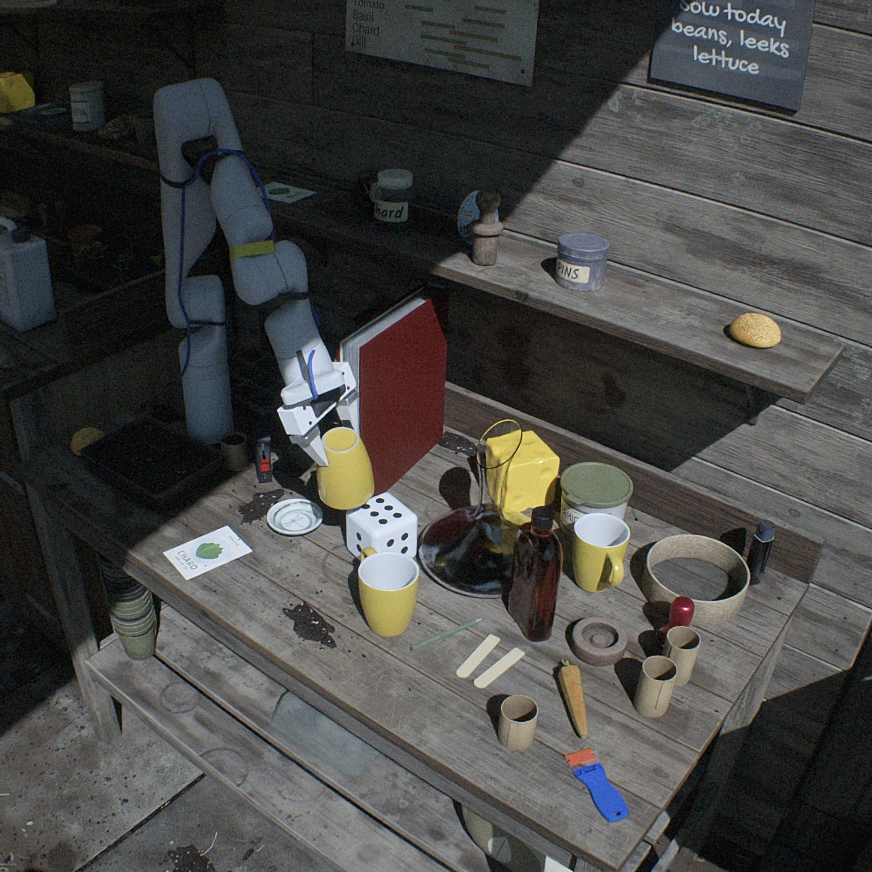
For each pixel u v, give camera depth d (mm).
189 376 1731
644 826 1110
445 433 1876
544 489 1657
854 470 1416
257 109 1917
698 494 1586
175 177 1408
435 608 1448
